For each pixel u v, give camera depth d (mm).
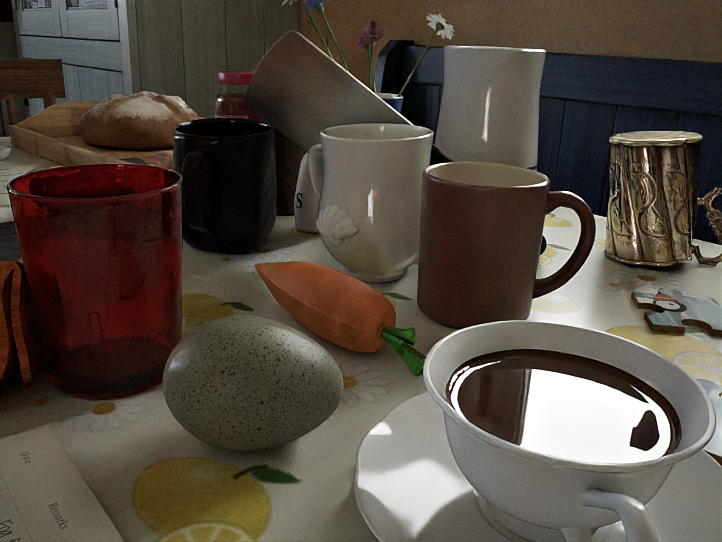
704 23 1013
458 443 228
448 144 610
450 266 409
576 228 663
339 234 464
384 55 1423
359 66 1617
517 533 239
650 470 202
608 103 1118
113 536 227
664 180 523
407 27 1474
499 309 413
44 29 1875
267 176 537
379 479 253
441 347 259
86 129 964
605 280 521
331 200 472
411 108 1483
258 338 273
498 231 393
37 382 342
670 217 532
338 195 466
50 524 231
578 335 278
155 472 277
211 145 503
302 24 1749
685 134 539
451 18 1378
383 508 237
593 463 189
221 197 520
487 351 275
